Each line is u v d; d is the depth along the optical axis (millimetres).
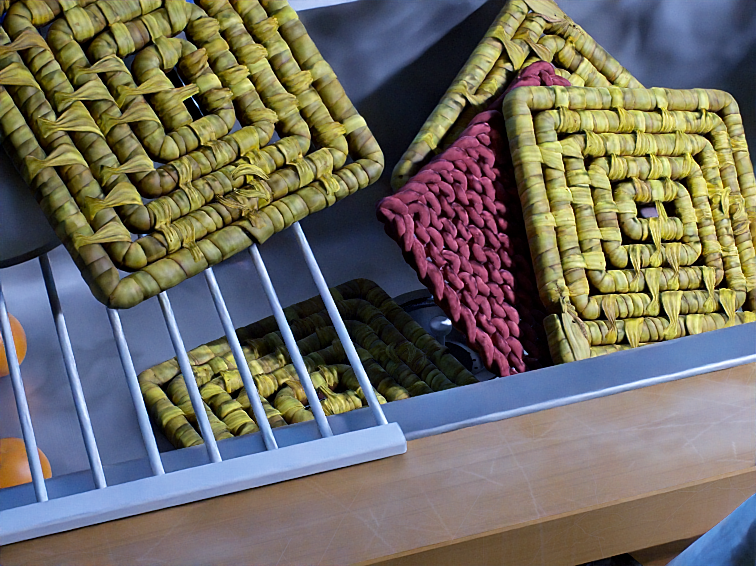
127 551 814
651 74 1322
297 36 1011
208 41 987
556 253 1128
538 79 1192
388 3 1215
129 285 917
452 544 817
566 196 1144
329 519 828
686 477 847
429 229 1113
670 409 884
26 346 1185
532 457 858
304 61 1010
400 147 1291
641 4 1281
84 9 965
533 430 873
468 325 1112
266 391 1164
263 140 981
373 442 849
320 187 983
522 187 1139
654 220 1174
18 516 814
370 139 1007
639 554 908
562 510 831
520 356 1128
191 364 1182
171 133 959
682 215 1189
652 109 1210
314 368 1180
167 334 1232
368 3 1211
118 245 923
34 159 919
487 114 1159
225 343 1197
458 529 822
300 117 995
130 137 946
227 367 1179
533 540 834
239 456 856
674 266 1168
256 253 964
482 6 1240
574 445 865
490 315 1124
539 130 1154
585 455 859
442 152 1139
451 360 1181
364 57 1235
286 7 1015
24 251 959
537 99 1158
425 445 865
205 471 835
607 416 880
